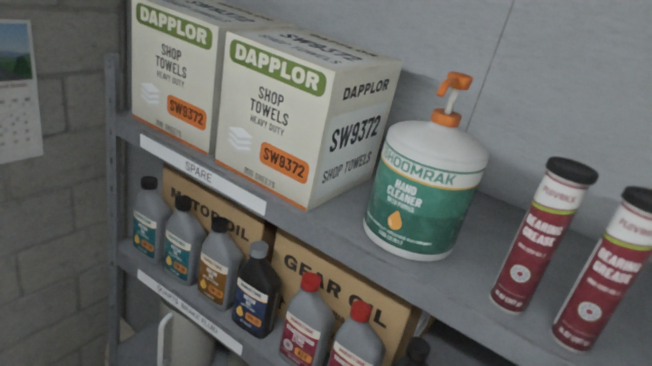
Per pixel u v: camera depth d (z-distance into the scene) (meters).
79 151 1.690
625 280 0.599
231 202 1.108
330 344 1.053
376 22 1.120
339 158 0.869
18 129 1.484
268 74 0.813
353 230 0.829
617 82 0.889
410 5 1.064
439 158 0.693
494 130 1.037
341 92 0.774
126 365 1.392
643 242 0.573
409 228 0.750
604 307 0.619
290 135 0.823
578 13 0.893
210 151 0.977
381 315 0.946
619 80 0.887
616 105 0.900
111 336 1.389
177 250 1.130
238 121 0.888
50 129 1.570
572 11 0.897
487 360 1.140
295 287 1.067
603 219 0.968
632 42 0.861
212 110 0.932
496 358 1.152
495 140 1.042
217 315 1.098
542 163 1.002
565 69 0.930
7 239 1.609
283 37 0.893
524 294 0.688
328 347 1.060
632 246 0.579
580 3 0.887
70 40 1.505
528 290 0.685
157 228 1.162
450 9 1.018
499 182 1.063
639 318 0.763
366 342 0.885
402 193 0.734
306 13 1.220
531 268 0.668
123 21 1.624
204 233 1.124
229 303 1.108
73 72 1.557
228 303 1.105
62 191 1.700
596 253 0.616
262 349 1.035
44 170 1.613
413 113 1.131
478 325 0.699
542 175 1.009
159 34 0.950
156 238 1.175
